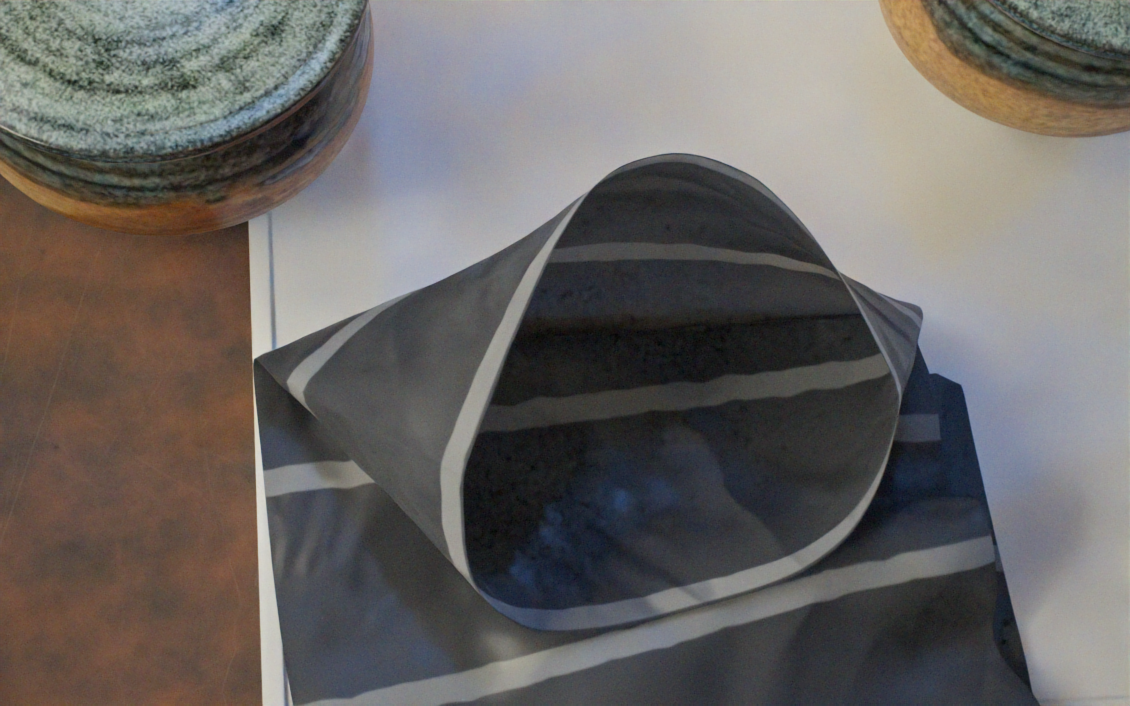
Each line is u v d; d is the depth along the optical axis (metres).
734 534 0.488
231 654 0.483
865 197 0.549
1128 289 0.548
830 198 0.547
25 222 0.519
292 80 0.447
